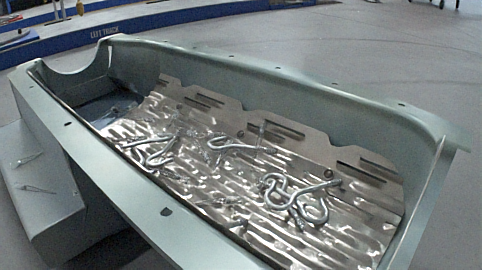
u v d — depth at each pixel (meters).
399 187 0.248
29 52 0.974
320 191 0.284
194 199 0.289
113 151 0.196
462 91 0.643
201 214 0.147
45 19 1.912
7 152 0.345
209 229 0.138
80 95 0.502
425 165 0.211
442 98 0.605
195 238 0.133
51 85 0.453
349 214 0.261
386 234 0.238
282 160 0.318
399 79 0.702
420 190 0.212
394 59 0.847
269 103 0.333
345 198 0.270
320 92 0.281
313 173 0.296
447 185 0.361
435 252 0.272
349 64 0.794
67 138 0.211
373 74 0.729
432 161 0.198
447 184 0.363
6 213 0.338
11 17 1.807
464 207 0.322
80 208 0.260
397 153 0.246
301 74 0.305
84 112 0.477
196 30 1.193
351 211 0.260
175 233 0.135
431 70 0.771
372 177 0.276
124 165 0.181
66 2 3.465
